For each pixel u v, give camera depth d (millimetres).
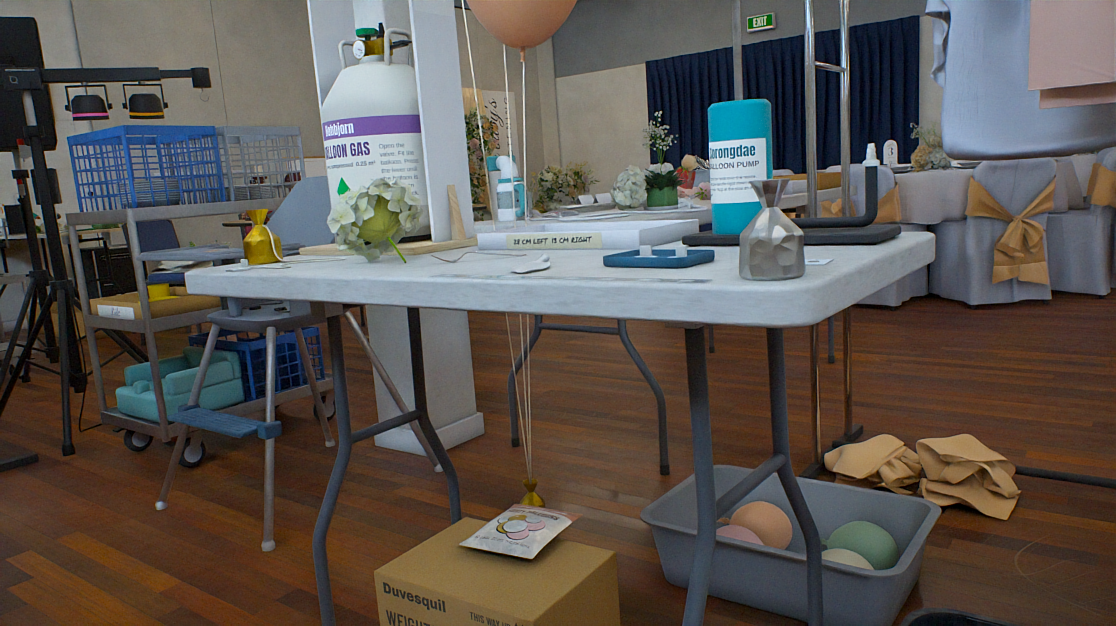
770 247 796
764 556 1507
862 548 1583
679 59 10085
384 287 1106
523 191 2354
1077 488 2000
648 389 3198
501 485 2297
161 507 2301
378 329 2640
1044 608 1495
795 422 2663
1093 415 2521
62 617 1726
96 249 6206
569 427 2785
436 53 1473
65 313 3114
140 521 2225
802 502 1272
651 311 852
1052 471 1996
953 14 2027
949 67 2033
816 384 2173
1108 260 4399
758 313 779
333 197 1560
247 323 2126
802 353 3610
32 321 4018
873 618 1417
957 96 2028
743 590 1564
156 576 1886
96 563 1980
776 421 1216
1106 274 4374
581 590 1362
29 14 6171
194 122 7222
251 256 1465
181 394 2636
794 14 9272
